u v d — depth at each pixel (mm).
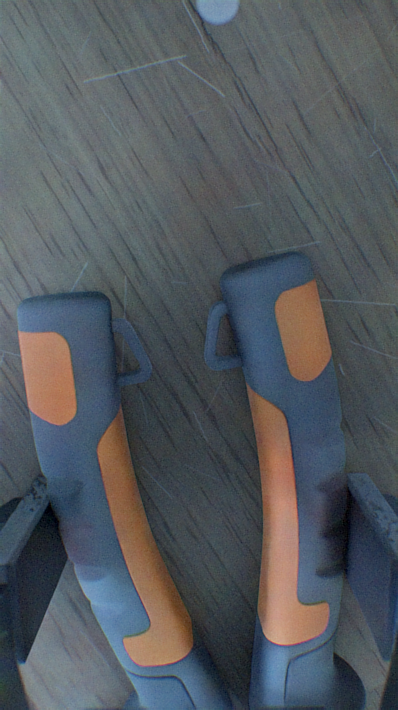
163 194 123
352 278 126
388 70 120
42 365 99
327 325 128
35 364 99
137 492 115
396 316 128
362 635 139
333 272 126
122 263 125
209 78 120
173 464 132
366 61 120
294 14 118
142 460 131
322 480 106
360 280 127
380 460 133
